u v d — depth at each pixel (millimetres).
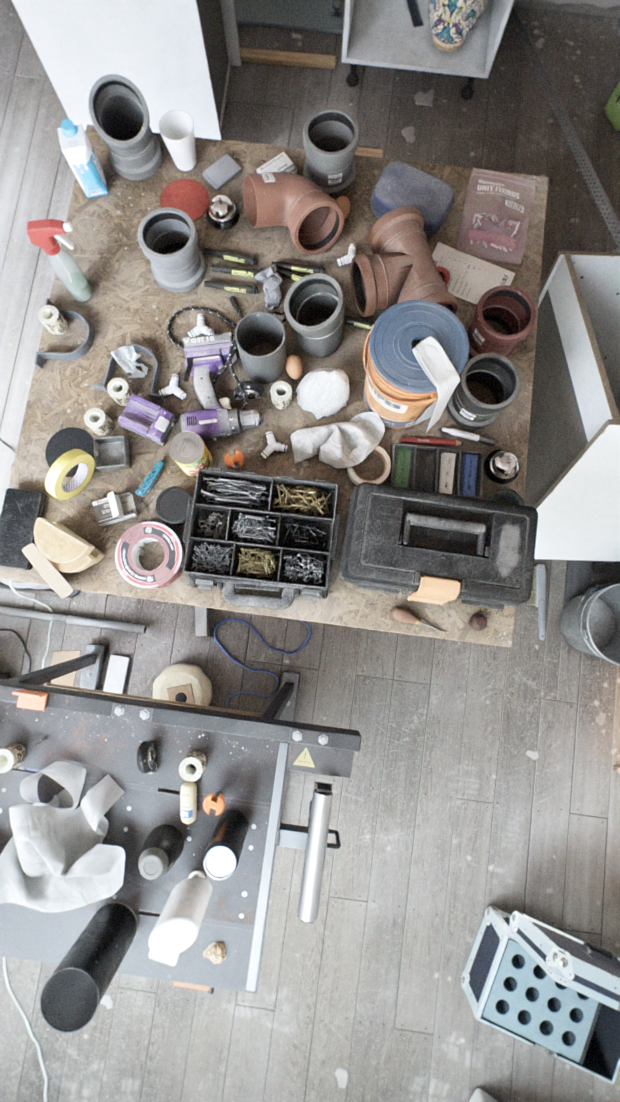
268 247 1259
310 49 2216
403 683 1870
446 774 1828
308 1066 1712
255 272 1232
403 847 1797
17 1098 1703
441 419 1201
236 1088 1701
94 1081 1706
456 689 1866
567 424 1296
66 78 1685
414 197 1205
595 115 2170
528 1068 1706
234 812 1058
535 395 1491
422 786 1823
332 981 1742
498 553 947
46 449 1193
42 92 2196
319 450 1178
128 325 1234
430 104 2175
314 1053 1714
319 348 1177
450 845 1797
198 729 1078
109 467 1159
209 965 1038
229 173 1274
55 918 1050
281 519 1090
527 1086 1699
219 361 1150
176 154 1230
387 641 1890
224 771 1087
